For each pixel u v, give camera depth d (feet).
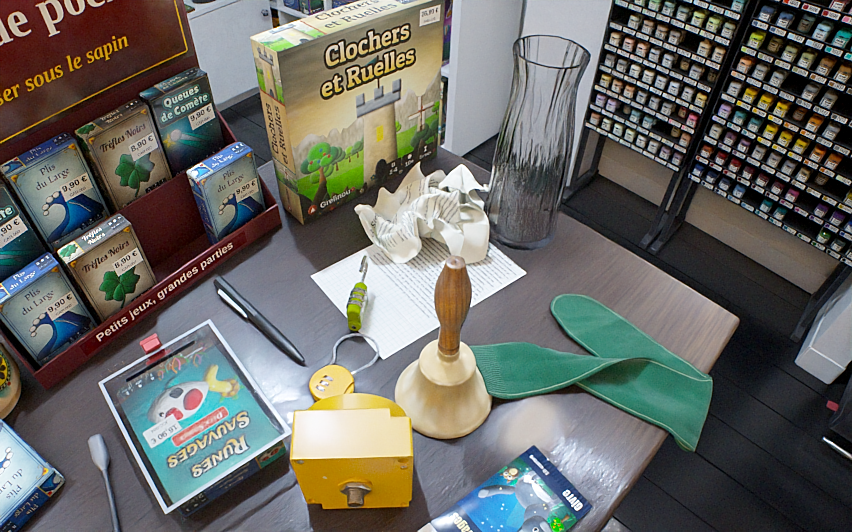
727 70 5.064
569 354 1.602
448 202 1.921
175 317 1.755
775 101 4.958
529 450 1.456
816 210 4.979
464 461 1.454
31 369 1.512
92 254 1.521
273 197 1.944
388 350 1.670
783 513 4.567
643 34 5.193
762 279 6.338
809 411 5.202
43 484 1.339
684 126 5.474
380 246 1.846
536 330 1.716
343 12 1.662
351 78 1.727
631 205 7.143
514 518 1.337
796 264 6.134
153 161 1.686
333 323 1.736
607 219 6.957
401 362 1.647
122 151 1.580
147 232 1.778
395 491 1.308
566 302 1.771
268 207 2.004
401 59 1.810
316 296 1.804
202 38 7.476
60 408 1.547
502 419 1.529
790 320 5.940
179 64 1.680
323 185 1.950
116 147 1.556
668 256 6.560
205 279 1.855
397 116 1.973
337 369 1.589
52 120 1.464
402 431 1.216
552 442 1.483
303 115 1.698
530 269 1.874
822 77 4.268
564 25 5.964
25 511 1.317
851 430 4.477
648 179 7.020
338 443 1.199
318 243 1.954
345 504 1.354
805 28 4.267
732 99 4.941
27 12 1.263
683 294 1.806
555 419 1.526
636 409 1.522
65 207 1.553
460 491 1.403
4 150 1.404
